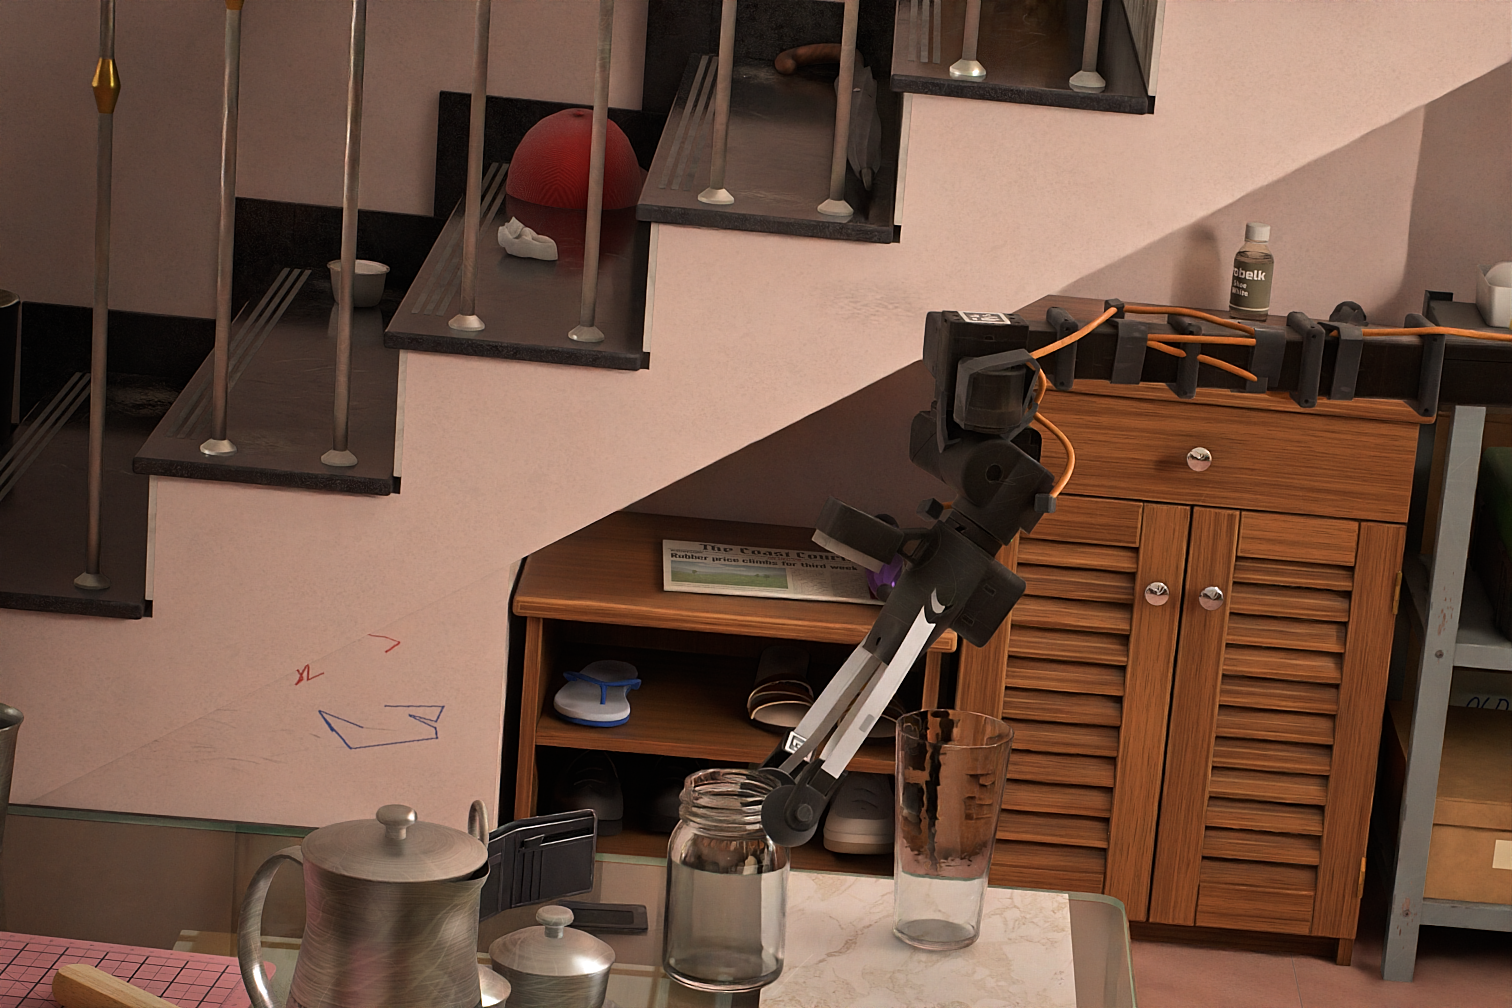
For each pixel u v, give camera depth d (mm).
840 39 5810
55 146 5836
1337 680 5036
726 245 4838
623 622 4972
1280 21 4783
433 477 4906
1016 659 5031
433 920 2432
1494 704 5630
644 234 5483
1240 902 5112
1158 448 4946
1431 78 4807
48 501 5283
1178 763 5058
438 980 2445
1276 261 5298
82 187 5853
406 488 4908
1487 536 5226
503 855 2905
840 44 5755
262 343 5443
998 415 2785
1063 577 4999
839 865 5152
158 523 4912
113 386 5844
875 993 2841
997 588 2818
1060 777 5061
